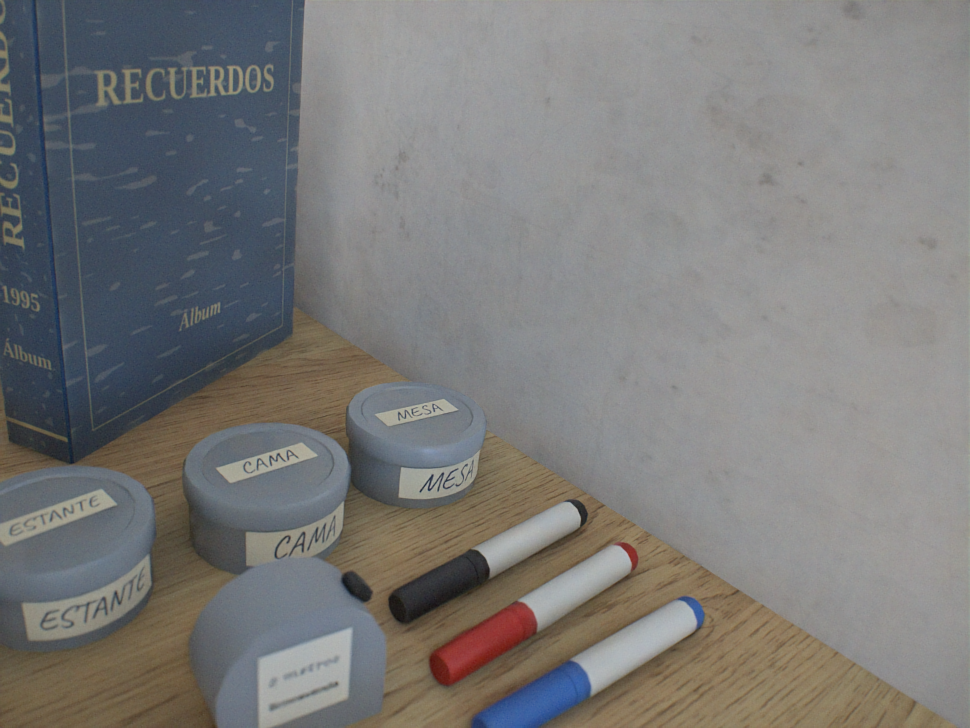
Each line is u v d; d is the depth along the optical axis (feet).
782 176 1.361
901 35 1.176
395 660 1.136
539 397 1.910
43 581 1.006
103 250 1.424
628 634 1.164
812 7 1.266
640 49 1.523
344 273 2.447
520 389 1.955
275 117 1.839
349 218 2.371
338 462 1.349
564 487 1.627
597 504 1.583
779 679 1.190
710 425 1.566
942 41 1.135
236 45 1.639
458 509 1.508
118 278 1.479
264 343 2.036
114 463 1.498
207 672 0.901
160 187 1.528
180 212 1.603
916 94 1.177
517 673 1.142
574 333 1.789
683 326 1.570
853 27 1.225
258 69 1.731
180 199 1.593
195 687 1.042
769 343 1.439
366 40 2.153
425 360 2.220
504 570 1.341
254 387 1.861
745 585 1.572
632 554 1.364
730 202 1.444
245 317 1.924
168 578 1.229
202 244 1.697
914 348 1.250
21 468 1.441
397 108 2.107
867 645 1.399
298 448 1.377
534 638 1.213
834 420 1.373
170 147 1.527
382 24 2.089
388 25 2.072
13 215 1.309
